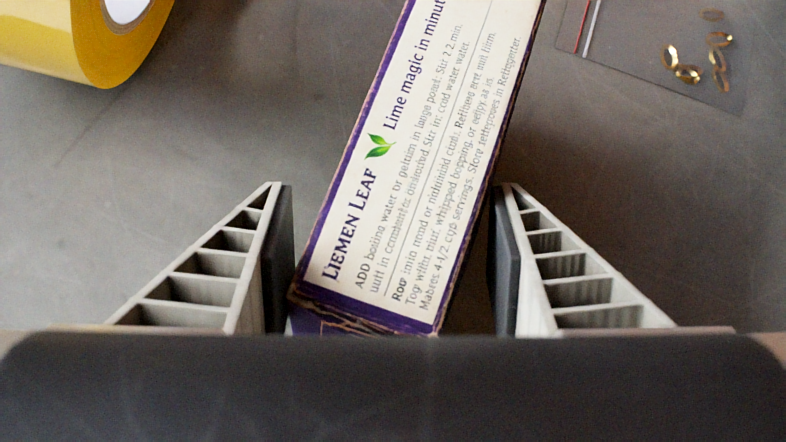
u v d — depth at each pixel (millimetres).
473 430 54
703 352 61
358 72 254
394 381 58
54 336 64
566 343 64
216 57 252
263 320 151
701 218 248
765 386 57
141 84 247
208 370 59
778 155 257
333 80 252
